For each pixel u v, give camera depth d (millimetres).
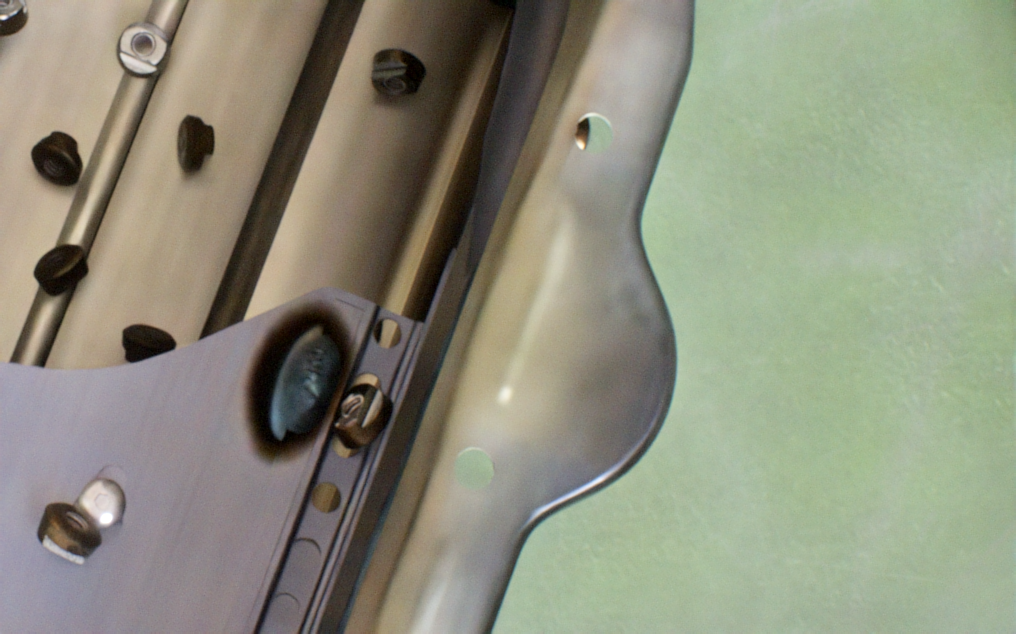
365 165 777
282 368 662
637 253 566
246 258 769
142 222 774
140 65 776
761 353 767
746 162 778
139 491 657
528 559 756
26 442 660
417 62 767
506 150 625
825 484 760
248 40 784
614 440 558
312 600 652
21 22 775
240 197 775
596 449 558
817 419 763
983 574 754
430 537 554
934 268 772
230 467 658
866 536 757
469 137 778
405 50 768
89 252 772
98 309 769
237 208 774
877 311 769
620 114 572
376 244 772
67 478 658
